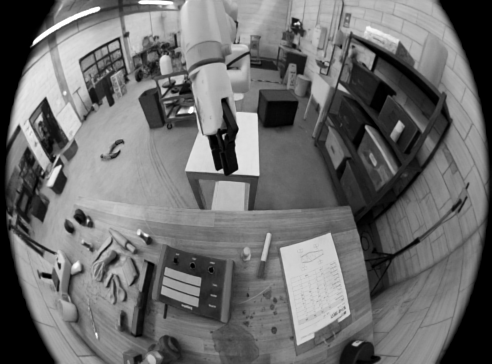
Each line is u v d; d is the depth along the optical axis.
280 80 3.731
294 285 0.363
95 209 0.417
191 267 0.341
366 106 0.990
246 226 0.466
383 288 0.942
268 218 0.485
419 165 0.641
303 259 0.406
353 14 1.043
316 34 2.119
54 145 2.291
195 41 0.170
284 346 0.267
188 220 0.461
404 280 0.671
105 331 0.174
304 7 2.411
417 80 0.430
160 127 2.227
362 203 1.191
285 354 0.252
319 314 0.308
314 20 2.200
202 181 1.656
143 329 0.241
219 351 0.255
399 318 0.263
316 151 2.082
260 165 1.839
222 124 0.234
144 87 3.577
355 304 0.309
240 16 3.871
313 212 0.504
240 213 0.489
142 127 2.250
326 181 1.772
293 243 0.436
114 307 0.243
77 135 2.373
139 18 4.370
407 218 0.810
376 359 0.109
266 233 0.456
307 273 0.382
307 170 1.851
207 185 1.631
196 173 0.642
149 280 0.327
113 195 1.426
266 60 5.179
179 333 0.266
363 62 1.253
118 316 0.232
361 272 0.369
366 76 0.935
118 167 1.694
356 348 0.187
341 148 1.539
